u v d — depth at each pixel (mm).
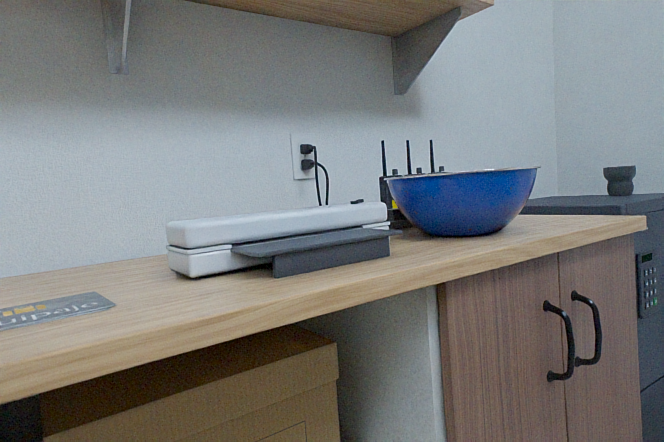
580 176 1769
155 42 946
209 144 1014
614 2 1619
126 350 389
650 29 1541
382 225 803
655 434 1352
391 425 756
